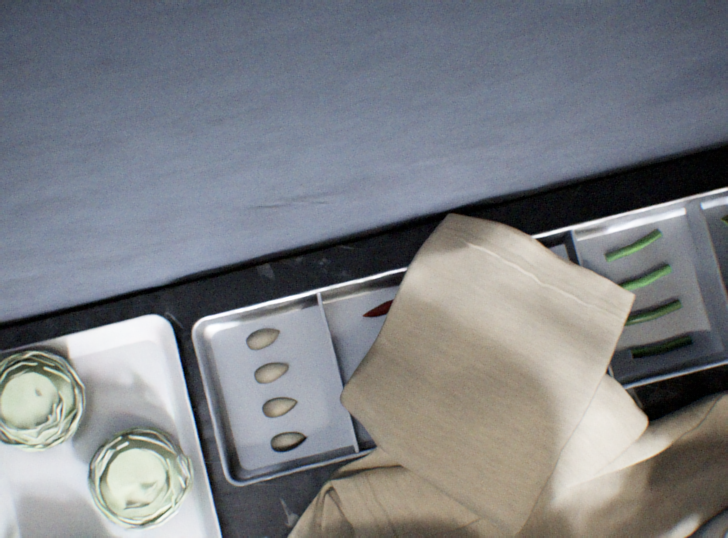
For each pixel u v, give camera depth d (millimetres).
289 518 984
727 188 970
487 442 937
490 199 989
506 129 732
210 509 965
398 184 822
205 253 903
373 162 730
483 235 964
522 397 937
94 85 462
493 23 511
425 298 957
